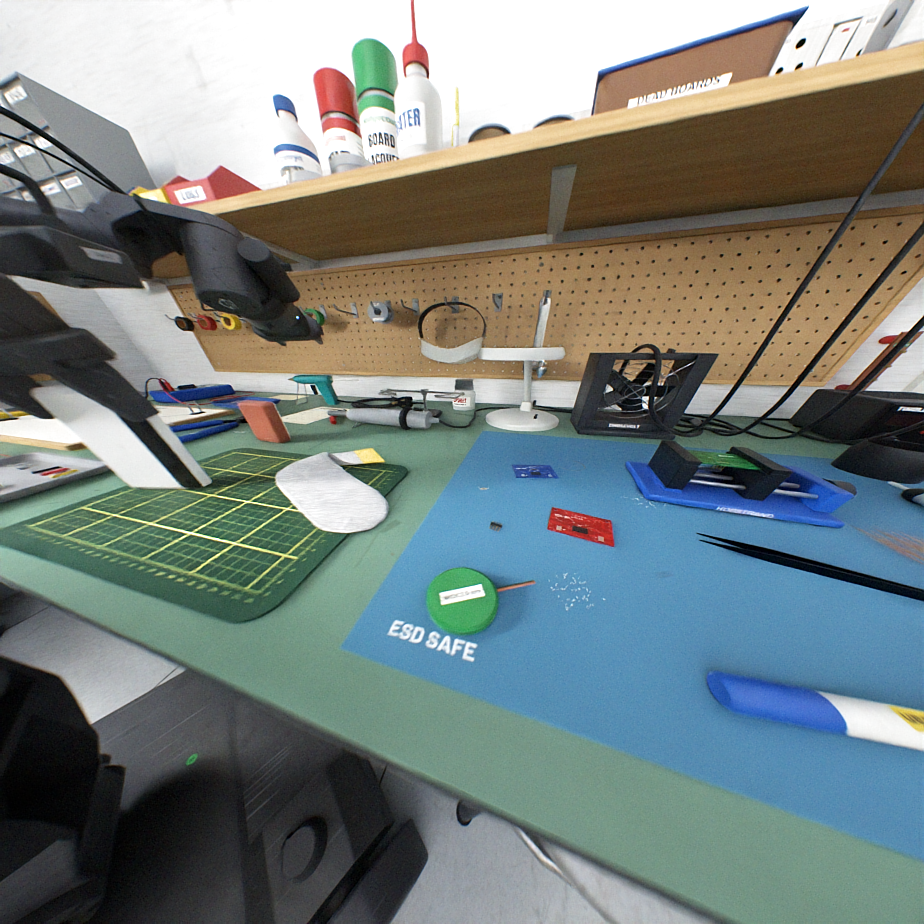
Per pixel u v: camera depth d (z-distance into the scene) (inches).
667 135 10.13
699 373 14.29
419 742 3.91
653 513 9.11
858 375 18.82
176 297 30.84
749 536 7.98
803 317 17.49
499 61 15.18
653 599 6.02
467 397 23.56
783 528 8.32
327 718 4.17
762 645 5.08
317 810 13.21
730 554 7.30
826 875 2.90
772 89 8.60
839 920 2.68
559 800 3.40
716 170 12.17
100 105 21.99
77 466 13.06
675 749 3.78
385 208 15.27
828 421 16.45
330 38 16.42
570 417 21.79
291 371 32.44
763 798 3.36
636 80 10.30
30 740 9.73
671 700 4.30
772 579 6.51
